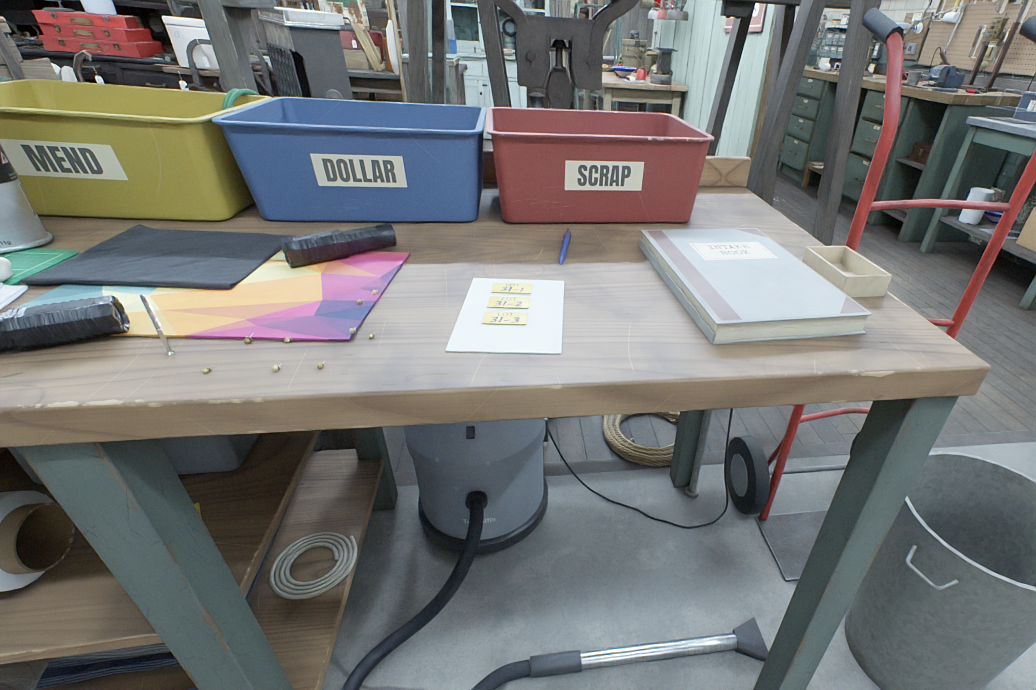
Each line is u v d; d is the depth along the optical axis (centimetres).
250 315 56.2
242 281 62.8
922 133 366.2
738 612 126.6
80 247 68.6
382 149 76.8
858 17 131.5
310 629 98.1
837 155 148.3
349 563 109.5
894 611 104.0
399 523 142.5
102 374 46.7
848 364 55.8
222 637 63.5
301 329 54.5
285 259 67.5
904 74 414.2
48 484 47.9
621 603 126.8
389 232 72.2
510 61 543.2
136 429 45.1
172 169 74.1
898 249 356.6
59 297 56.9
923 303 284.5
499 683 107.8
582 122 102.1
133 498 50.3
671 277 69.3
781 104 138.3
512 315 59.7
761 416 192.0
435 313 59.7
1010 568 110.1
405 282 66.0
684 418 146.4
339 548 112.1
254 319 55.6
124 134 71.0
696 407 53.7
